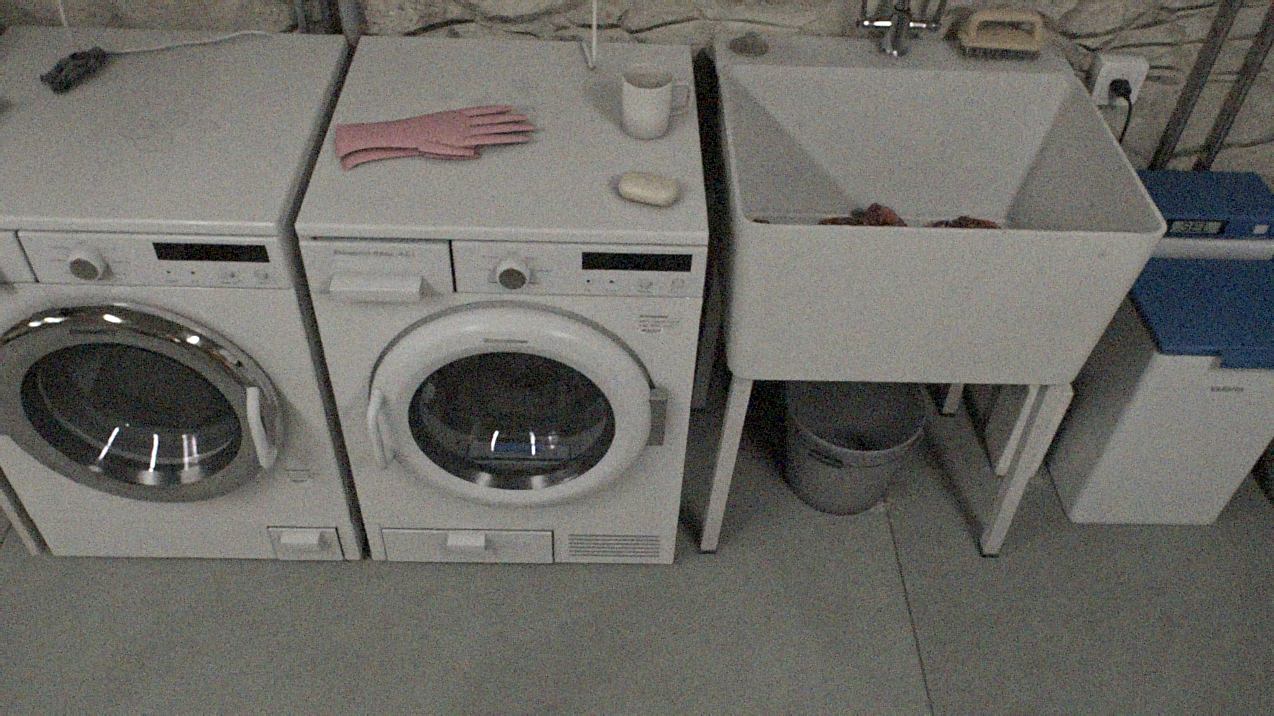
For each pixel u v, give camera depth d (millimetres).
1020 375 1794
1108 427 2090
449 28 1949
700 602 2091
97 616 2021
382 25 1943
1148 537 2244
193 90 1767
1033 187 2024
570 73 1850
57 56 1827
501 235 1543
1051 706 1962
